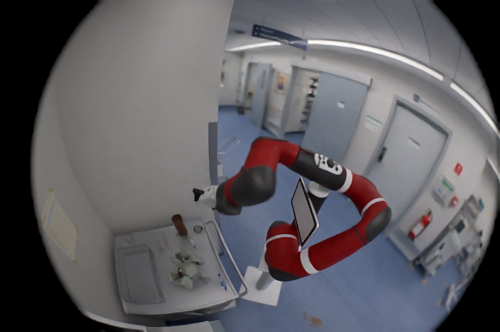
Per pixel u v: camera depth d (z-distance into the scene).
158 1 0.233
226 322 0.973
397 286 1.224
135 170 0.654
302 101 4.468
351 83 2.148
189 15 0.375
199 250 0.840
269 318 1.084
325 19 0.932
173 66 0.502
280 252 0.548
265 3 0.824
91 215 0.488
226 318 1.015
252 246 1.854
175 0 0.278
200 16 0.403
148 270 0.603
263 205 2.470
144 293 0.465
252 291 1.341
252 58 4.793
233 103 6.683
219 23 0.470
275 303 1.242
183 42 0.454
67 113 0.213
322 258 0.425
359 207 0.457
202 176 0.927
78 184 0.401
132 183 0.676
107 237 0.612
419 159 1.526
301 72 3.831
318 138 3.119
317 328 0.955
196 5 0.351
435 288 0.765
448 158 0.984
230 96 6.409
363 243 0.376
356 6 0.484
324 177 0.463
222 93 6.053
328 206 2.637
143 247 0.660
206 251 0.847
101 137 0.443
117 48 0.274
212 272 0.740
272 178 0.365
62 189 0.224
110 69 0.312
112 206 0.639
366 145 2.280
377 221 0.364
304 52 2.875
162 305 0.459
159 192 0.814
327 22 0.992
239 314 1.086
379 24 0.569
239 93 6.210
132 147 0.587
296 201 0.677
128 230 0.795
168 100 0.583
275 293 1.349
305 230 0.545
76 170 0.374
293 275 0.467
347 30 1.012
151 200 0.806
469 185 0.604
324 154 3.062
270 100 4.430
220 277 0.690
